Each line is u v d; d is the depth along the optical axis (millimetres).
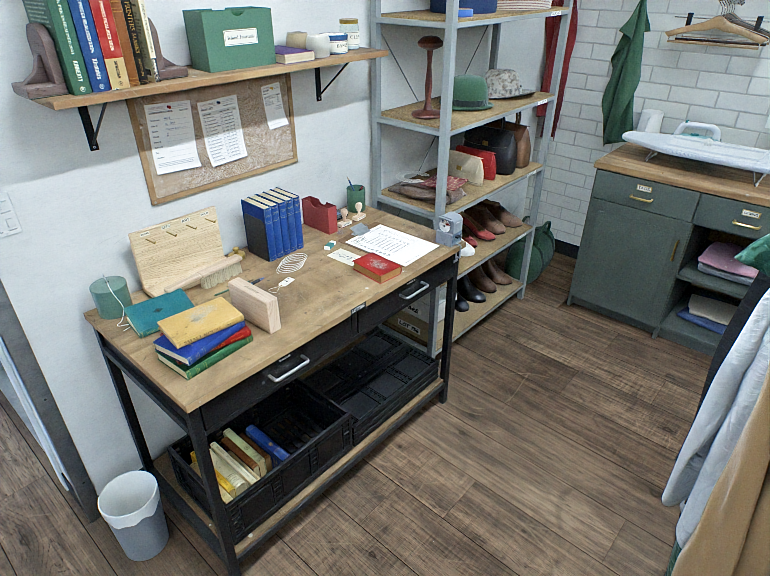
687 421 2373
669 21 2772
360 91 2191
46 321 1567
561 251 3734
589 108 3223
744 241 2904
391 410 2173
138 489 1845
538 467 2154
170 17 1525
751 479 728
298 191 2130
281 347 1465
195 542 1873
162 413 2012
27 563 1807
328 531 1910
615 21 2942
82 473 1834
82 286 1610
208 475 1442
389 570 1787
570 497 2033
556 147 3463
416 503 2010
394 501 2017
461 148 2612
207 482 1450
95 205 1554
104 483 1926
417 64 2396
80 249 1567
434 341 2563
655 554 1836
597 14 2989
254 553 1839
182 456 1855
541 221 3754
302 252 1949
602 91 3133
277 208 1818
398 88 2358
